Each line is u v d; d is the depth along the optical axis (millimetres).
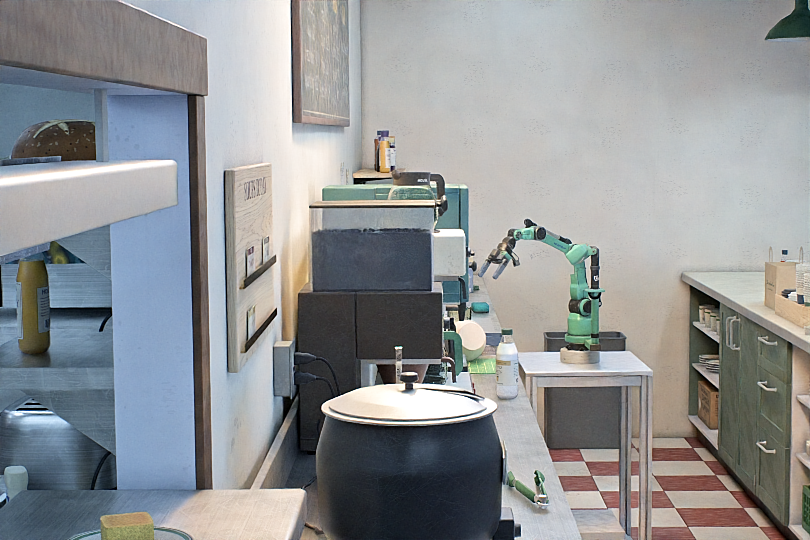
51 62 1276
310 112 4028
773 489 5852
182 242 2125
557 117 7709
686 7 7642
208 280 2300
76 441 3079
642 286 7787
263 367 3060
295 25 3726
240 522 1970
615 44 7667
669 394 7841
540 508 2955
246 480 2763
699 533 5983
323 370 3436
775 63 7662
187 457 2156
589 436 7587
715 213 7743
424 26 7675
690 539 5895
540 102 7703
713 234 7754
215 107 2387
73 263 2864
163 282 2132
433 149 7736
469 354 4781
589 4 7649
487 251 7784
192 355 2141
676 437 7860
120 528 1775
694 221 7749
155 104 2107
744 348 6372
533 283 7796
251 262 2659
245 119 2782
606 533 5116
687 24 7650
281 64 3480
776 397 5792
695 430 7857
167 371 2144
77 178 1381
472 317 6015
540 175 7740
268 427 3149
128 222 2124
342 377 3437
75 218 1372
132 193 1638
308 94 3963
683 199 7739
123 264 2130
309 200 4284
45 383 2220
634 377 4994
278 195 3391
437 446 2442
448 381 4025
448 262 3933
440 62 7691
